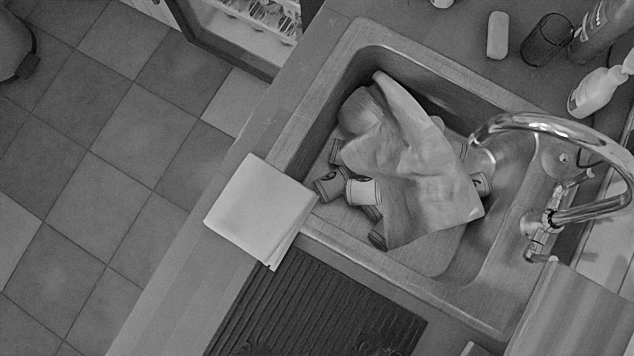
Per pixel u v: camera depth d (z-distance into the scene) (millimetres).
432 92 897
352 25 849
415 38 847
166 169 1725
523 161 834
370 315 737
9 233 1675
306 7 1016
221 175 795
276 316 741
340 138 984
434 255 930
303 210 770
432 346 732
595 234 728
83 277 1639
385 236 862
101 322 1605
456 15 857
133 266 1648
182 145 1744
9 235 1673
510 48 842
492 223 821
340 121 956
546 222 690
